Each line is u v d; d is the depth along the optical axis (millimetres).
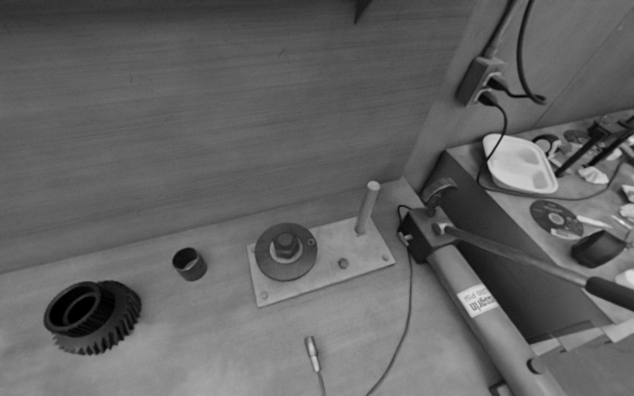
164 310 560
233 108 471
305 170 660
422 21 463
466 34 538
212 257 643
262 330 543
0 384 469
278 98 485
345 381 493
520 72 393
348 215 743
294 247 532
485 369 515
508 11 515
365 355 522
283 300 576
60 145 422
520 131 903
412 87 569
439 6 452
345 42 446
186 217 649
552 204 694
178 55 381
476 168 776
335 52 454
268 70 440
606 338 1394
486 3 501
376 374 502
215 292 589
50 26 315
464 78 624
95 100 390
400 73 531
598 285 325
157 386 476
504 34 570
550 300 617
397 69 522
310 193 741
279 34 403
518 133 909
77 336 464
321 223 721
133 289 585
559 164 790
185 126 467
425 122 705
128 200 551
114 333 489
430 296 603
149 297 576
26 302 558
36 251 575
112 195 528
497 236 717
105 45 345
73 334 456
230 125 495
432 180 921
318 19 405
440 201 587
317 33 420
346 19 419
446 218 627
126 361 499
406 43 485
